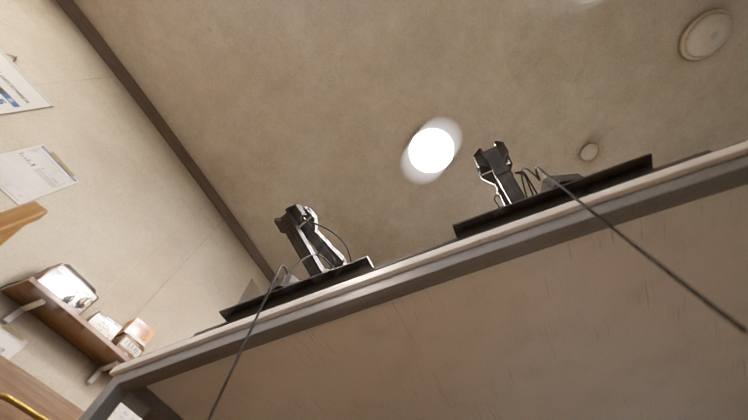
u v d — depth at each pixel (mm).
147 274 1610
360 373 823
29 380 805
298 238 1000
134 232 1625
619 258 677
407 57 1882
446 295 716
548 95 1984
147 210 1736
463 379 836
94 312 1351
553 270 689
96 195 1523
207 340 766
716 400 867
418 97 1979
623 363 812
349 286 702
